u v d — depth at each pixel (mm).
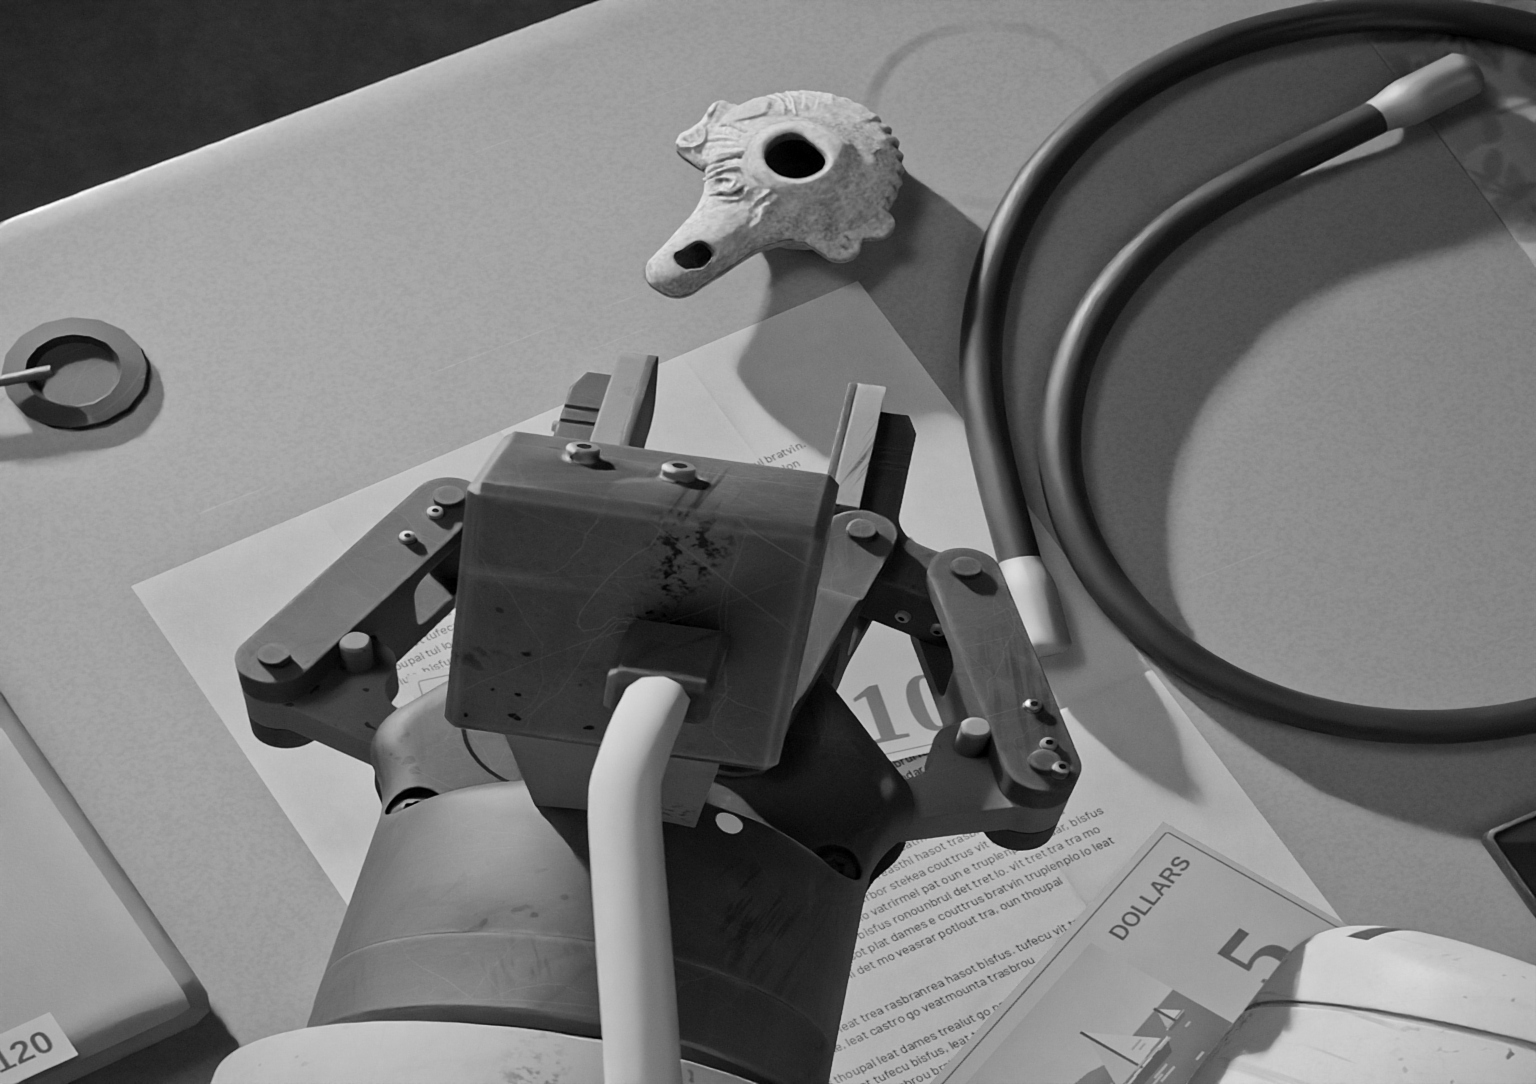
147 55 1705
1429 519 694
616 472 285
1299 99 719
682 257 694
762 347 701
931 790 375
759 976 325
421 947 321
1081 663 684
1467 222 712
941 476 694
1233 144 716
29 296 702
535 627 287
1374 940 363
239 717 678
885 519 400
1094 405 699
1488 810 677
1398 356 703
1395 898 672
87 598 684
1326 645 686
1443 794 678
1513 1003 340
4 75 1701
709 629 284
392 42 1709
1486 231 711
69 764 675
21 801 641
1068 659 684
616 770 249
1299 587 689
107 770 675
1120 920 668
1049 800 371
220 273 704
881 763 371
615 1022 236
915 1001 664
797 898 337
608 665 290
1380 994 352
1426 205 713
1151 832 674
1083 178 713
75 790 674
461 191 710
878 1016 663
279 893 668
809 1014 333
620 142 714
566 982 313
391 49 1708
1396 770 679
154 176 710
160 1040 648
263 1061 310
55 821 641
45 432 694
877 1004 664
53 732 677
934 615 400
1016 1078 659
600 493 278
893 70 719
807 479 291
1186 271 708
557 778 318
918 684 681
